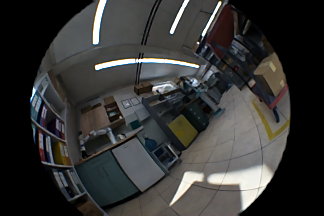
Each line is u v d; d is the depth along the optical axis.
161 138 1.837
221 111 1.597
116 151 0.903
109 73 1.705
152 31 1.327
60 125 0.403
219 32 0.209
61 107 0.552
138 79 2.493
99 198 0.307
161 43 1.859
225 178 0.254
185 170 0.763
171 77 3.914
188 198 0.292
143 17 0.813
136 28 1.046
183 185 0.497
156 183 0.816
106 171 0.658
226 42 0.347
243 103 0.818
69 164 0.277
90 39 0.602
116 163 0.788
